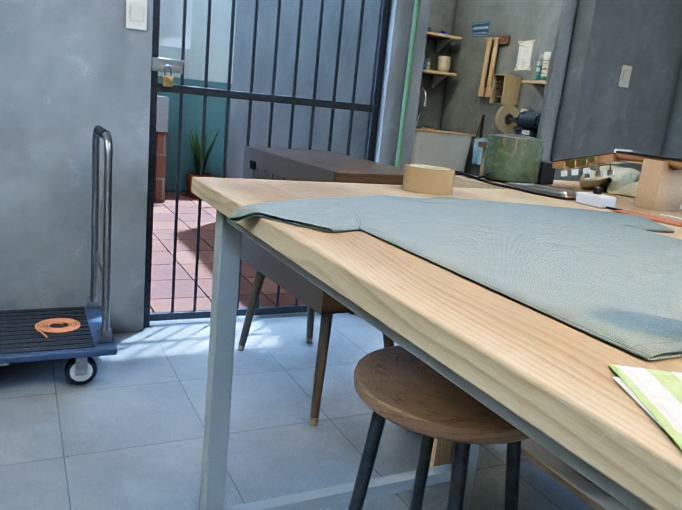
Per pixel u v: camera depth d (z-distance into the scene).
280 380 2.361
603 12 3.363
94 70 2.374
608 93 3.518
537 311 0.542
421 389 0.918
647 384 0.400
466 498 1.597
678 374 0.425
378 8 2.993
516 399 0.412
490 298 0.567
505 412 0.492
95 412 2.001
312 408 2.052
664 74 3.670
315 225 0.791
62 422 1.923
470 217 0.988
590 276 0.671
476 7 5.348
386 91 2.921
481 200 1.204
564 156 3.526
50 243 2.454
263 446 1.903
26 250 2.423
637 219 1.159
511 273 0.649
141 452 1.808
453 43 5.636
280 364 2.503
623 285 0.646
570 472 1.508
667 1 3.542
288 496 1.392
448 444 1.846
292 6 3.919
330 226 0.796
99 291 2.579
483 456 1.973
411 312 0.520
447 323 0.487
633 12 3.453
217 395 1.224
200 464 1.779
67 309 2.449
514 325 0.499
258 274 2.494
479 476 1.860
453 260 0.680
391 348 1.067
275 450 1.888
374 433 0.976
